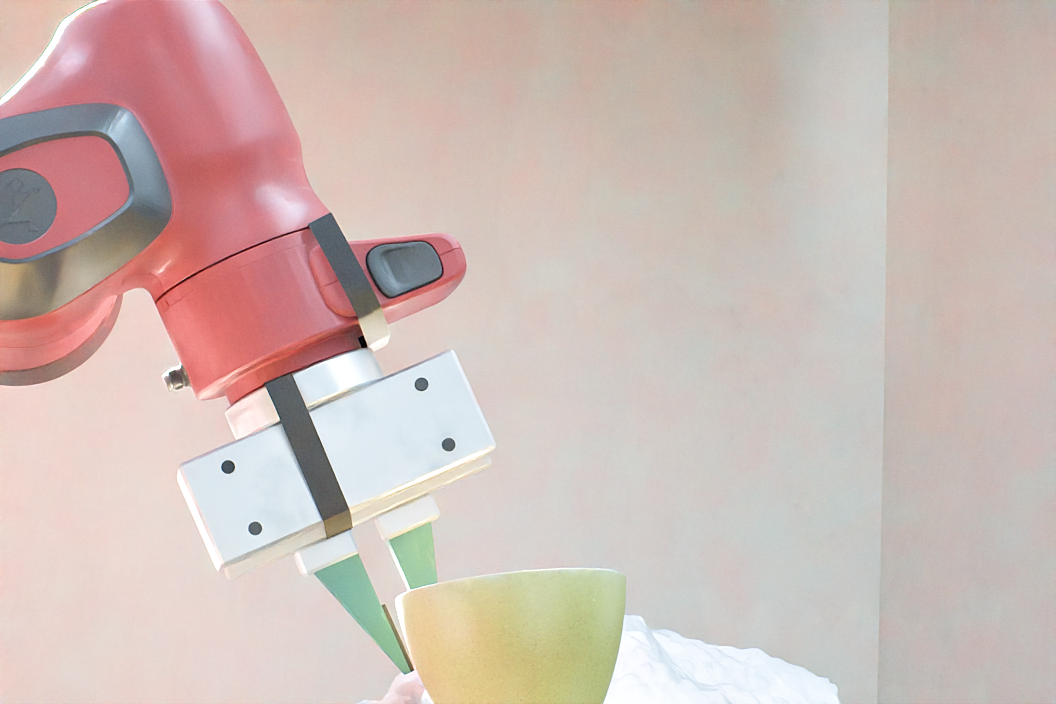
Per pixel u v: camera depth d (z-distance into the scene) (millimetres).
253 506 1076
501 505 2038
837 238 2224
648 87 2139
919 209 2212
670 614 2108
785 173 2202
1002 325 2100
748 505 2155
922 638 2158
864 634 2205
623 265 2112
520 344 2058
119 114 1069
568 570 1060
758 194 2186
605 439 2090
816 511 2189
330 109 1991
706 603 2126
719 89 2175
